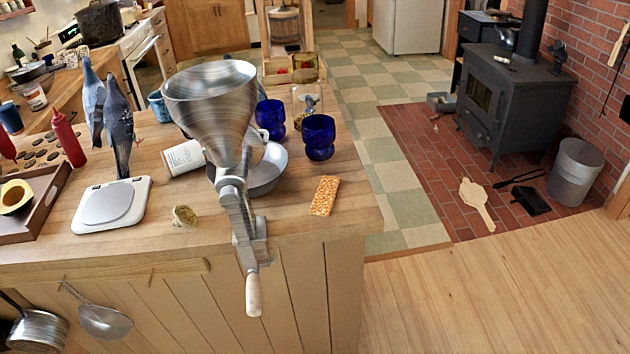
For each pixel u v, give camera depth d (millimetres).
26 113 1328
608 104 1692
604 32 1603
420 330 1402
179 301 894
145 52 2533
